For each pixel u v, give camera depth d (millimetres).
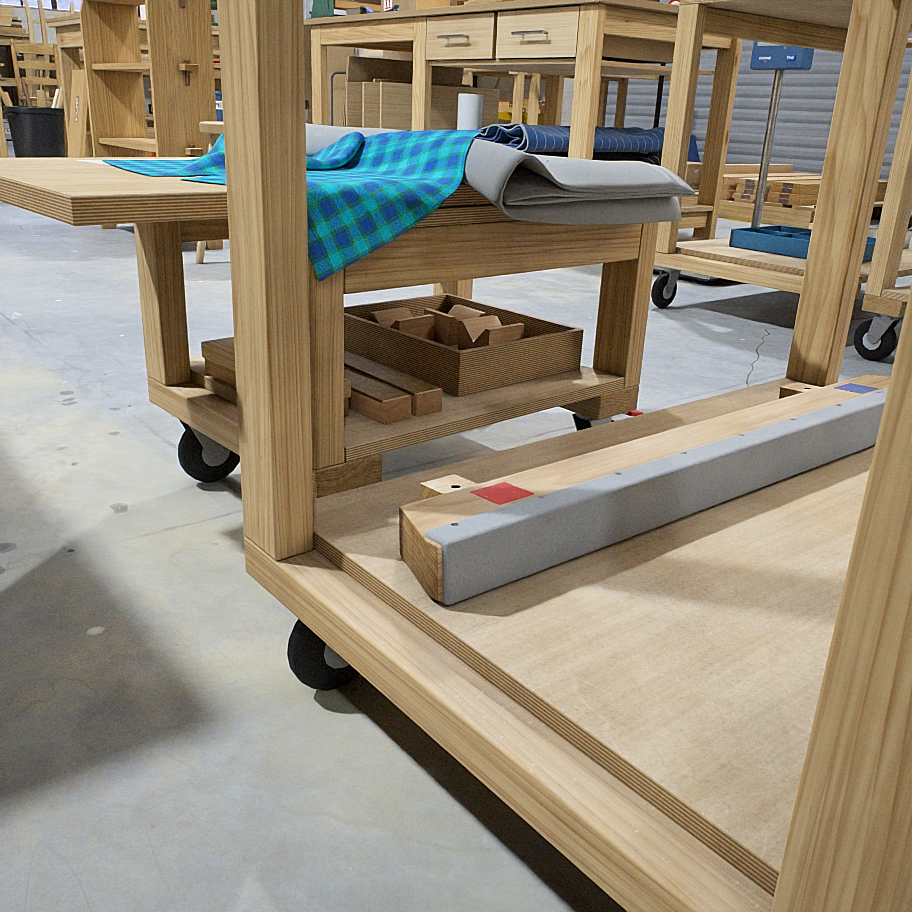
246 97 643
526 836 696
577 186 1011
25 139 6573
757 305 2716
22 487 1266
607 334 1283
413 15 3756
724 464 850
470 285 1524
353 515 813
